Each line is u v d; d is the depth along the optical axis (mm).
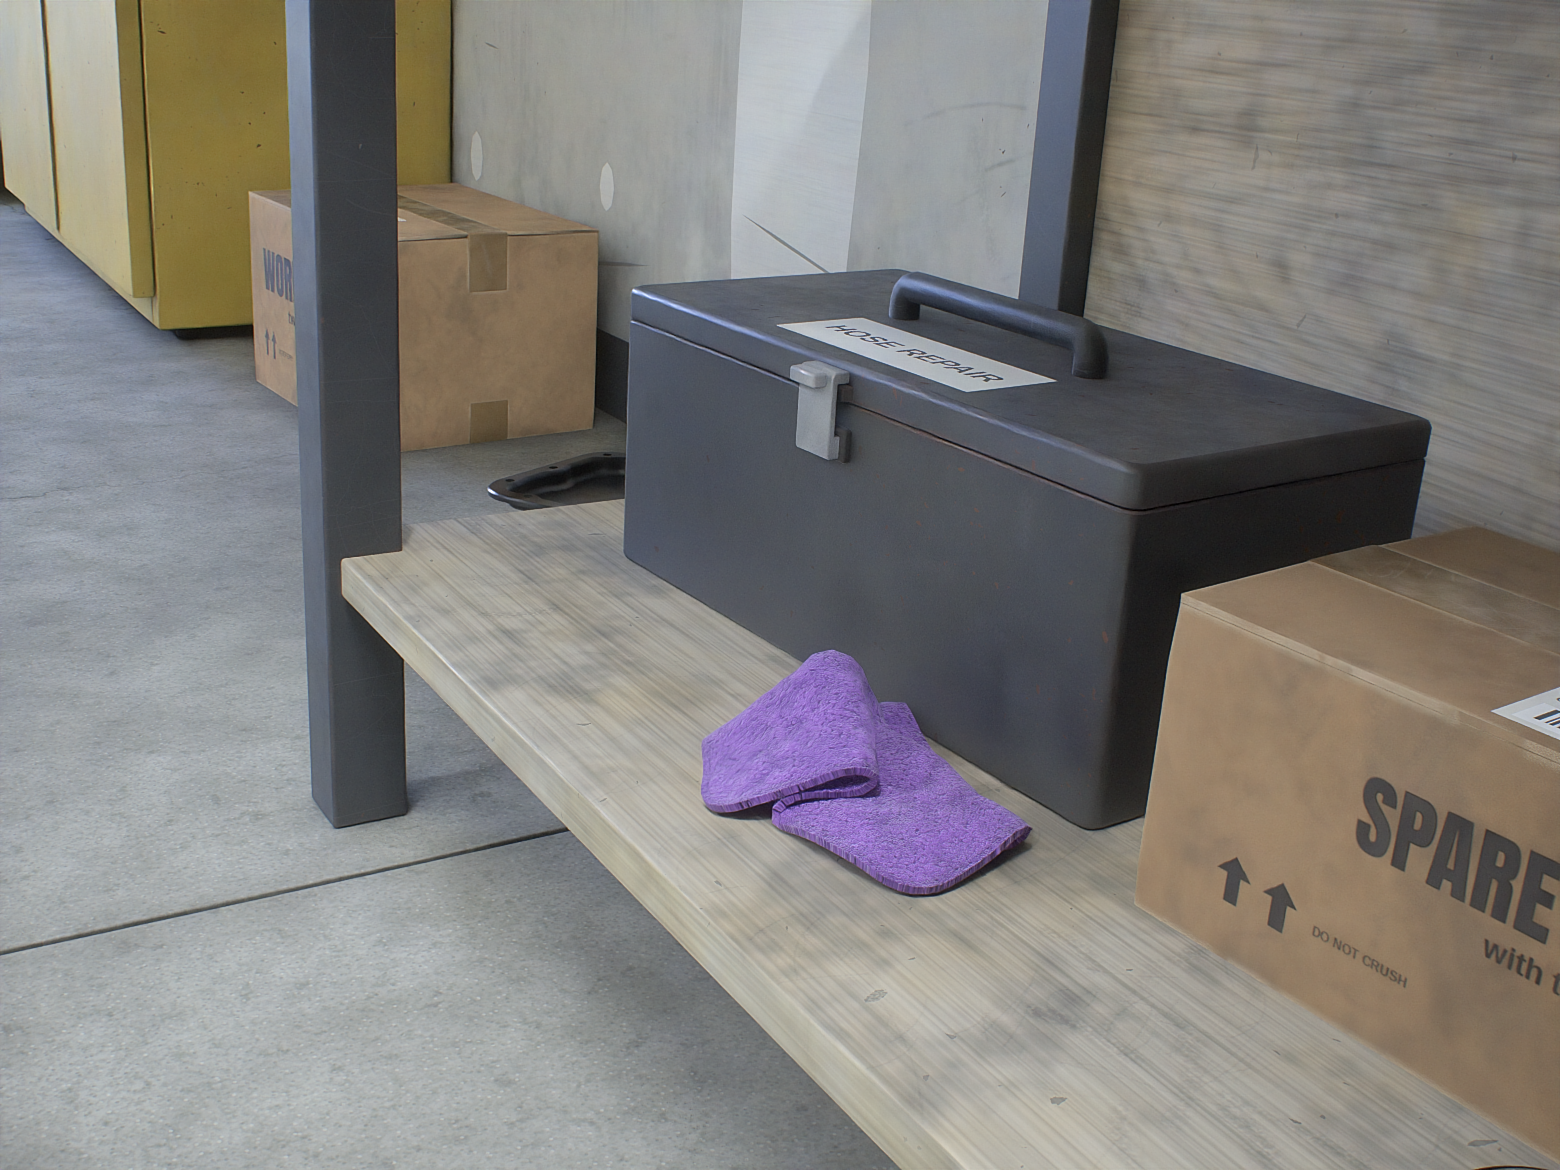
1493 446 1020
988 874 742
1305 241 1121
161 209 2292
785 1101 884
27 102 2846
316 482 1052
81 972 952
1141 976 673
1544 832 564
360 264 1010
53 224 2737
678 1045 924
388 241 1014
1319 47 1090
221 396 2116
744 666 941
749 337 941
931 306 966
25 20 2768
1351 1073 620
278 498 1756
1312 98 1100
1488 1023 592
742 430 960
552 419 2036
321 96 967
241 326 2486
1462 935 595
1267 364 1162
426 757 1227
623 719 868
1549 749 558
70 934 987
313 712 1125
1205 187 1189
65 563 1546
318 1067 886
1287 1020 650
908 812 761
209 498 1743
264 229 2094
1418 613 671
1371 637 644
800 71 1684
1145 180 1238
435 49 2415
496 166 2351
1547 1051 575
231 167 2322
